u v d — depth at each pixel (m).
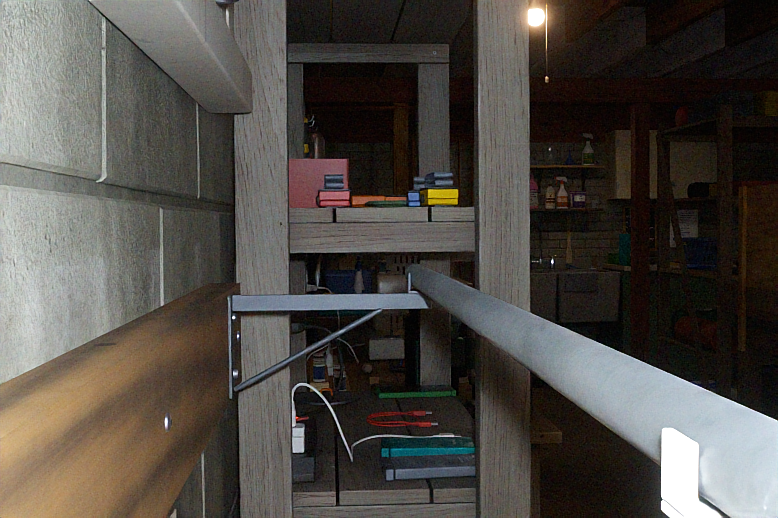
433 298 0.735
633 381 0.261
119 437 0.435
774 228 3.996
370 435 1.498
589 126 7.291
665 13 4.197
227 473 1.206
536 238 7.299
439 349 1.914
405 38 1.820
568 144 7.287
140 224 0.663
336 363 2.694
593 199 7.316
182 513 0.831
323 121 7.165
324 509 1.181
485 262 1.144
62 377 0.390
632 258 5.616
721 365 4.636
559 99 5.476
